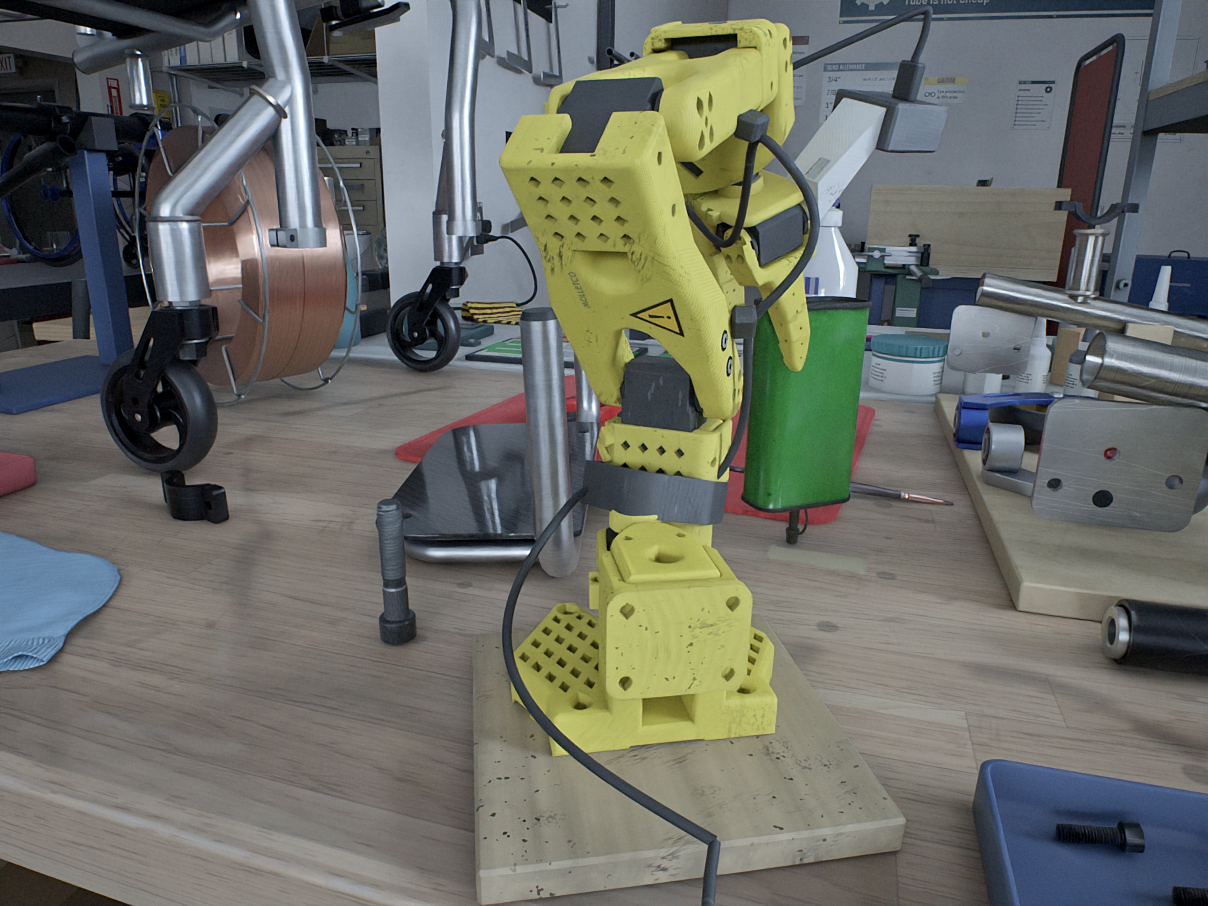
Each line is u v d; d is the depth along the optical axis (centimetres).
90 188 91.5
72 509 54.5
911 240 287.3
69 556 46.7
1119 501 41.5
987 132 463.9
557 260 27.3
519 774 27.9
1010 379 101.6
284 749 31.1
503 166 24.1
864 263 291.8
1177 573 43.3
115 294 96.3
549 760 28.6
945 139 471.3
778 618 41.7
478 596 43.6
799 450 47.1
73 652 37.3
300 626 40.1
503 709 31.5
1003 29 447.0
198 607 41.8
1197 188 441.3
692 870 25.0
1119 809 26.9
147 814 27.5
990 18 447.0
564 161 23.3
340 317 79.8
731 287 45.7
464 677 36.1
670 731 29.2
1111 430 40.6
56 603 40.8
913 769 30.5
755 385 47.0
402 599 38.3
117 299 96.6
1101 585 41.8
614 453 34.5
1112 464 41.1
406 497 51.8
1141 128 122.8
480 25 82.0
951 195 302.0
